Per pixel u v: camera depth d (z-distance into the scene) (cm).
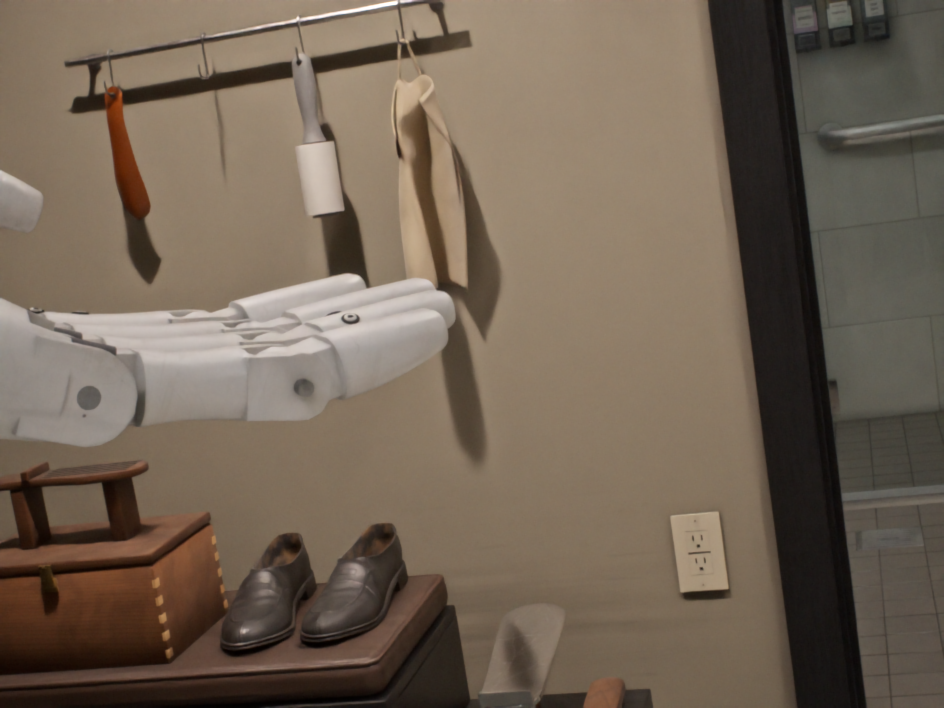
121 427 24.9
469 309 223.9
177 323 30.5
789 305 211.5
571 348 221.5
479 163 219.5
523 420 225.2
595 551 226.5
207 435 237.3
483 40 216.0
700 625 225.0
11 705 202.2
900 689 267.4
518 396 224.7
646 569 225.3
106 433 24.8
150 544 202.4
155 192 231.6
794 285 210.9
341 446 232.6
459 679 221.7
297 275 229.0
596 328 220.1
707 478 220.6
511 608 231.2
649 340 218.7
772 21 206.7
